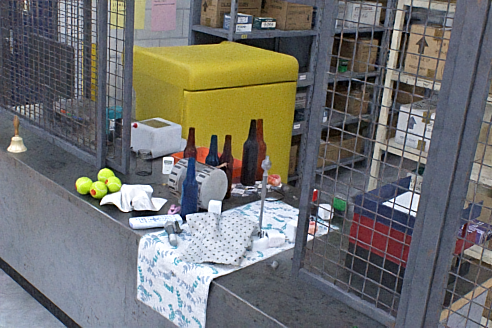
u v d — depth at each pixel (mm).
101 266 2875
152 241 2163
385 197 2156
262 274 2025
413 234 1690
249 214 2452
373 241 2000
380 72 5796
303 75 5024
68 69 3096
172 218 2307
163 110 3546
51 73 3206
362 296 1864
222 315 2312
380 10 5579
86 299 3026
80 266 3014
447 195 1587
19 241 3454
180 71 3345
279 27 4824
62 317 3283
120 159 2734
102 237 2826
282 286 1966
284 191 2694
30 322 3280
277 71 3697
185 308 2061
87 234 2916
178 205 2476
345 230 2398
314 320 1804
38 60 3010
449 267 1644
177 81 3379
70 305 3154
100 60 2615
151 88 3603
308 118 5228
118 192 2435
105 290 2885
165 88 3499
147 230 2247
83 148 2853
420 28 3396
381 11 5917
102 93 2651
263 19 4684
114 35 4233
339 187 5520
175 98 3443
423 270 1671
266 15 4899
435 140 1598
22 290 3553
